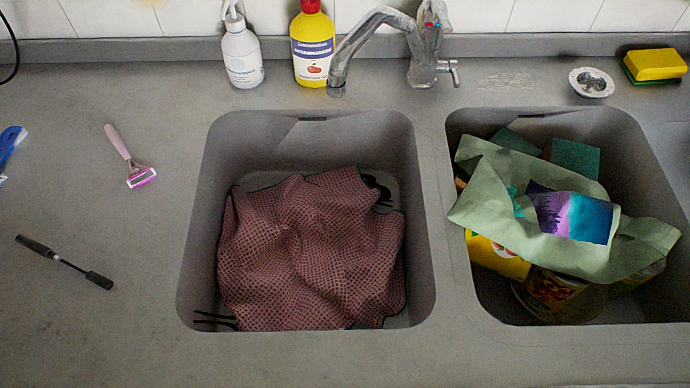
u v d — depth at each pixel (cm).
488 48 82.3
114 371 53.0
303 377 52.7
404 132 78.2
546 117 78.9
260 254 73.6
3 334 55.4
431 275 60.6
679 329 55.7
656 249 65.0
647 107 77.0
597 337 55.2
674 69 77.8
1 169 69.6
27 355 54.0
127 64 83.0
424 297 64.5
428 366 53.4
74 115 75.9
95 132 73.8
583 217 63.9
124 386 52.1
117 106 77.1
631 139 76.5
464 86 79.8
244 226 73.9
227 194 82.9
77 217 64.8
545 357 53.9
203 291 68.2
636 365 53.4
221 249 74.0
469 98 78.0
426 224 64.2
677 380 52.4
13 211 65.3
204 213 70.1
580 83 79.4
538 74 81.5
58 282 59.2
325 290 70.9
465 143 74.5
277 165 87.7
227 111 76.3
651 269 66.5
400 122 77.6
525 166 73.0
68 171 69.4
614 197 80.8
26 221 64.4
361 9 76.9
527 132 81.8
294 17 77.9
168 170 69.5
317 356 54.0
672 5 77.2
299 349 54.4
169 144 72.3
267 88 79.5
